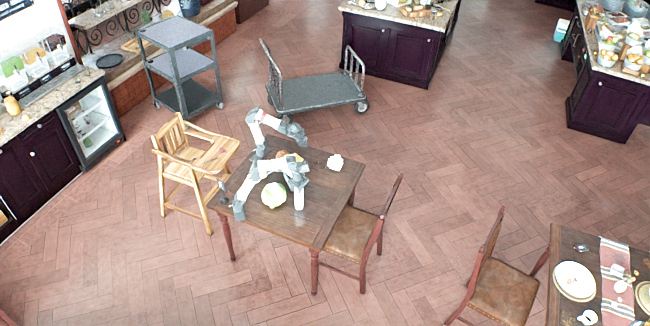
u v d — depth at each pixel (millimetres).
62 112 3583
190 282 3244
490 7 7830
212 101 4786
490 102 5272
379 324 3019
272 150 3325
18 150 3295
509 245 3573
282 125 3002
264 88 5374
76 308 3015
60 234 3538
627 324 2212
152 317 3002
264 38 6466
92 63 4643
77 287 3153
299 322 3021
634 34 4239
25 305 2997
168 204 3617
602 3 5736
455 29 6942
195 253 3453
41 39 3500
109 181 4056
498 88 5541
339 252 2965
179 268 3337
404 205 3913
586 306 2314
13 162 3279
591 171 4324
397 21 4960
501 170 4305
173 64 4094
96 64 4602
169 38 4144
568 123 4895
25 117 3290
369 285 3268
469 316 3066
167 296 3141
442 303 3151
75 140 3819
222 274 3310
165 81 5447
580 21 5621
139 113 4926
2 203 3290
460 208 3895
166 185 4037
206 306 3093
